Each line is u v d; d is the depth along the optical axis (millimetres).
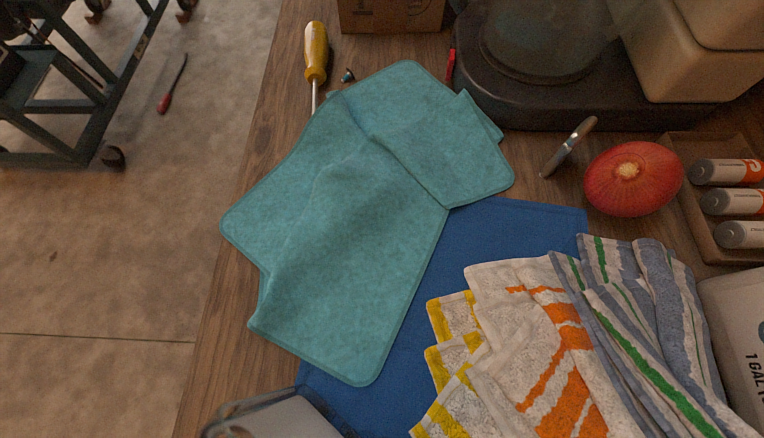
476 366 221
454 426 227
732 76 274
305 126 348
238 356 274
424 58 413
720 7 239
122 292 1247
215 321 287
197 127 1581
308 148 353
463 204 315
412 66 405
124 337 1175
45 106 1412
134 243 1332
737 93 290
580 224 307
